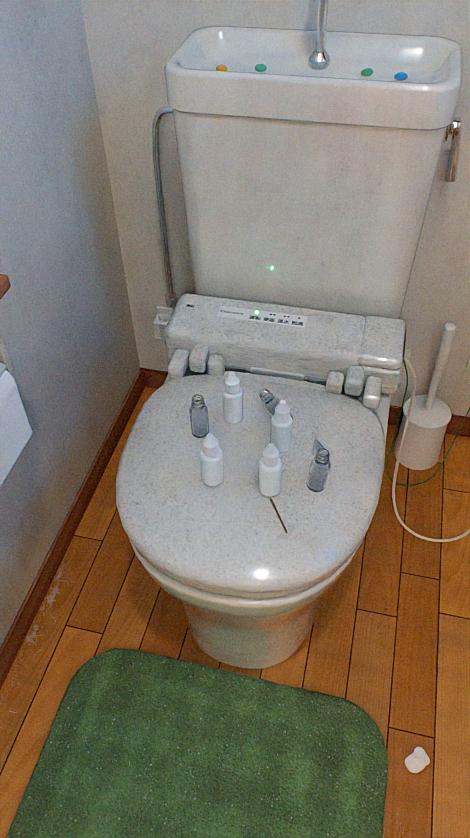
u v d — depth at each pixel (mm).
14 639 1195
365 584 1296
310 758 1074
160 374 1650
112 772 1068
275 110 930
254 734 1101
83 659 1208
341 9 1004
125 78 1158
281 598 858
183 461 950
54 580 1321
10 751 1104
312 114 922
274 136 963
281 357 1086
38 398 1160
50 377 1192
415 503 1425
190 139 998
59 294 1175
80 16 1093
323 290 1141
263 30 1032
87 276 1277
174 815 1023
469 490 1445
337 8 1005
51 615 1269
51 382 1199
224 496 905
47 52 1012
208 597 864
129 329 1547
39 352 1137
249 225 1082
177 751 1086
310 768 1063
